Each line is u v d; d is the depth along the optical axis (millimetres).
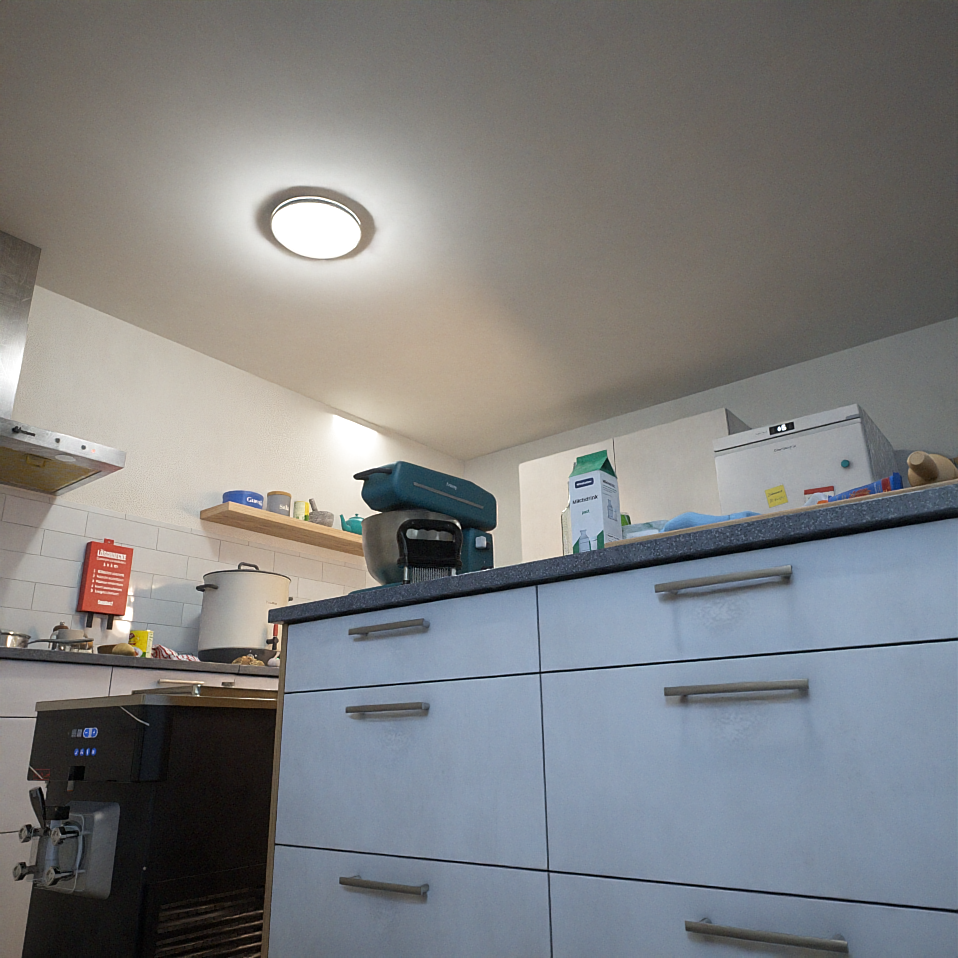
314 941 1387
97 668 2385
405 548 1501
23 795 2154
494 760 1243
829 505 1034
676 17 2001
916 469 967
